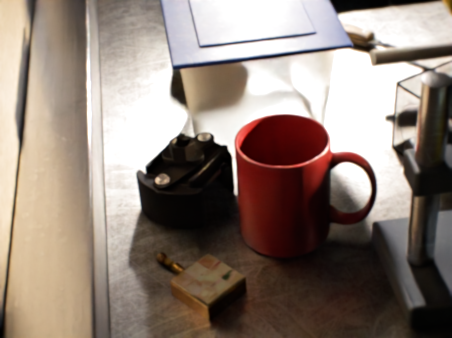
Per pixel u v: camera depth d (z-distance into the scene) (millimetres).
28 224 678
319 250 752
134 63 1036
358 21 1087
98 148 834
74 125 788
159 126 923
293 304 702
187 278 708
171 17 848
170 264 738
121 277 740
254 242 750
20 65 843
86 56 890
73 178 723
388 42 1039
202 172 775
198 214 775
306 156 768
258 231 738
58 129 784
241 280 704
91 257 643
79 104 816
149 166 786
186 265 747
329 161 716
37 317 597
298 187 701
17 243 660
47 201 700
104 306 676
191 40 808
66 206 693
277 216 719
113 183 847
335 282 719
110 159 880
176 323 693
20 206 697
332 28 810
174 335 683
